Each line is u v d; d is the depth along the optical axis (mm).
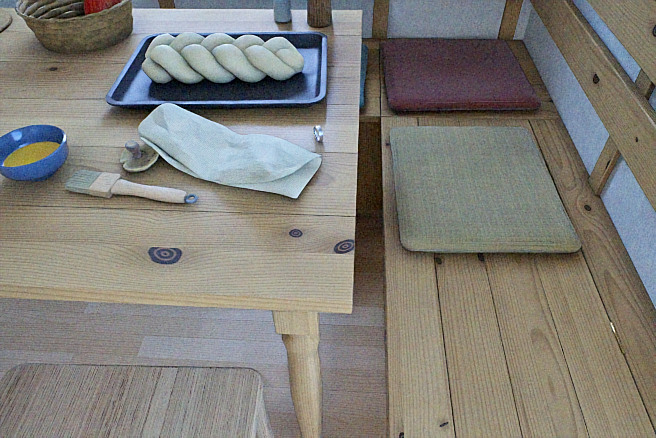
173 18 1058
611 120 966
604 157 1032
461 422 723
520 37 1615
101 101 820
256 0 1587
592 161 1113
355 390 1230
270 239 587
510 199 1020
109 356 1311
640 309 858
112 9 917
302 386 778
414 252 962
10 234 601
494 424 720
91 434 716
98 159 706
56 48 945
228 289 535
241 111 790
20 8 940
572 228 956
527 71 1464
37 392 764
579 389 756
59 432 719
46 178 677
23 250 582
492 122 1276
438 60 1454
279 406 1204
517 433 710
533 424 719
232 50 808
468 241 938
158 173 681
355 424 1169
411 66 1428
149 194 633
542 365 786
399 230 980
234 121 769
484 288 896
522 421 723
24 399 757
